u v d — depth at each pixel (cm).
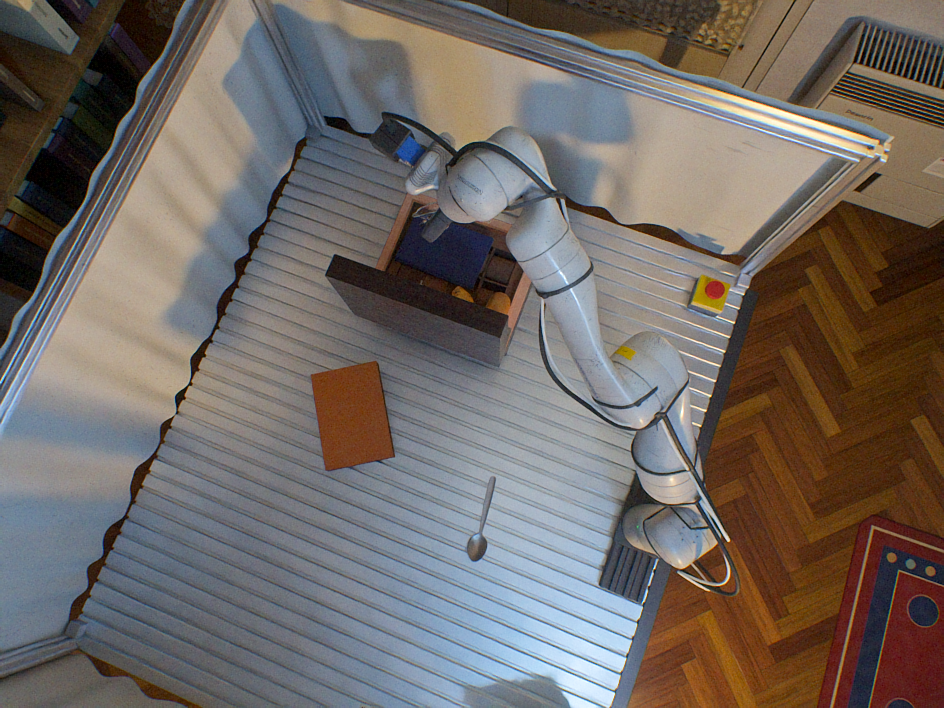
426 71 131.4
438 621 142.1
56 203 127.4
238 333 157.9
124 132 109.5
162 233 129.3
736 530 220.1
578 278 74.9
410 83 141.0
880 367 229.3
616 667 138.6
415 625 142.9
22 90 111.8
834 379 229.1
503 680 140.2
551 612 141.5
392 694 140.6
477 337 124.4
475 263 150.6
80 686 134.9
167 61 109.8
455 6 111.3
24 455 114.7
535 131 136.7
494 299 144.7
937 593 212.7
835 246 239.2
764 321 234.5
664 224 157.7
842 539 218.0
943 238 238.0
